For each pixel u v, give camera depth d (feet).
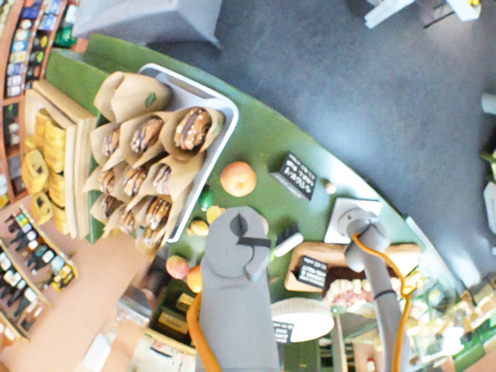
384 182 4.207
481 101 2.106
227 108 1.280
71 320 2.566
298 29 2.930
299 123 3.955
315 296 2.158
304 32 2.943
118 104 0.756
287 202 1.575
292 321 1.826
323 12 2.597
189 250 2.035
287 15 2.793
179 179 0.990
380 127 3.610
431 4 1.365
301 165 1.368
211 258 0.523
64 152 0.856
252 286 0.472
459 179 3.534
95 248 4.561
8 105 1.722
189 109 0.974
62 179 0.940
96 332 2.814
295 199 1.551
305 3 2.557
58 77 0.789
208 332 0.352
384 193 4.344
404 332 0.491
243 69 3.559
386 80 3.049
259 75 3.582
